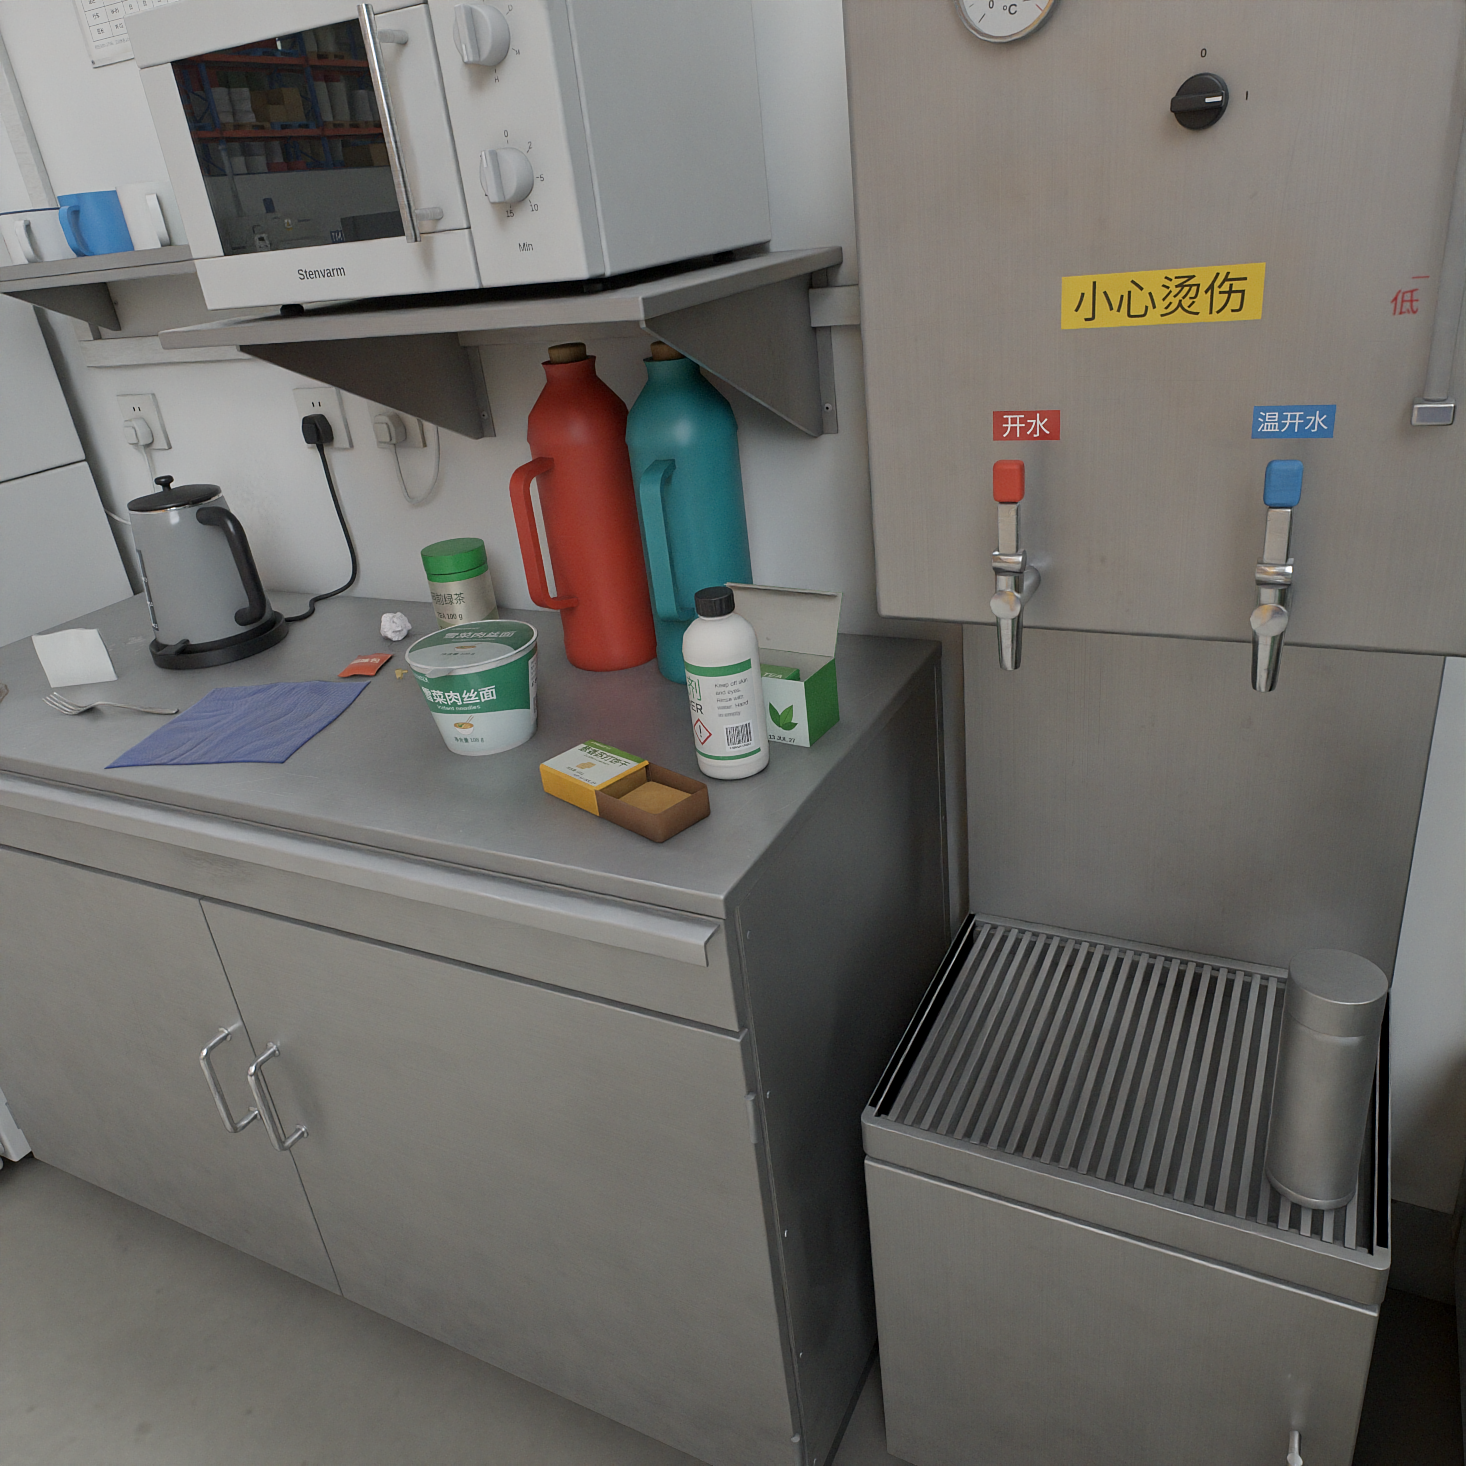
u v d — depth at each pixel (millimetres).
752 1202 1067
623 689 1327
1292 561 764
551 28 867
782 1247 1111
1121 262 783
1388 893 1129
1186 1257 976
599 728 1236
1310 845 1144
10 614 1808
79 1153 1781
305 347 1279
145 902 1350
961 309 844
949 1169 1059
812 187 1221
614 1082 1086
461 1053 1183
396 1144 1323
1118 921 1281
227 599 1551
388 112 910
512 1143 1211
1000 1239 1067
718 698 1053
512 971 1085
